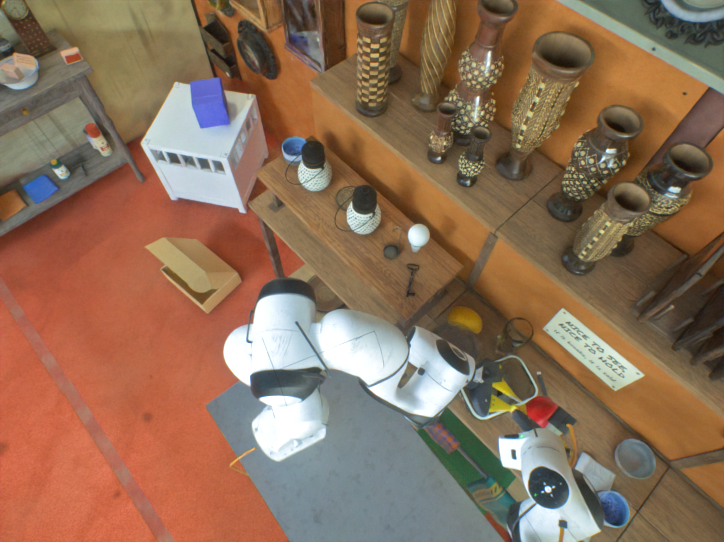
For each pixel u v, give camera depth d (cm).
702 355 103.1
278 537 191.0
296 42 192.9
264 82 253.7
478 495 154.9
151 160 240.4
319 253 161.7
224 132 234.3
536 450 92.6
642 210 96.4
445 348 102.8
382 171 152.2
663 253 122.8
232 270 234.8
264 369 76.1
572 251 117.3
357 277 157.5
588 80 115.4
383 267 139.1
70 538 189.8
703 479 123.9
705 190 110.1
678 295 98.3
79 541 189.4
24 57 197.8
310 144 138.1
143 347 227.7
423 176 136.0
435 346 104.9
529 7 115.4
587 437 134.4
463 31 134.6
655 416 123.0
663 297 106.1
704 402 106.4
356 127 147.8
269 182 152.6
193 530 191.7
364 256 140.7
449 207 135.9
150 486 199.1
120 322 233.6
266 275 247.1
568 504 85.6
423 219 151.1
